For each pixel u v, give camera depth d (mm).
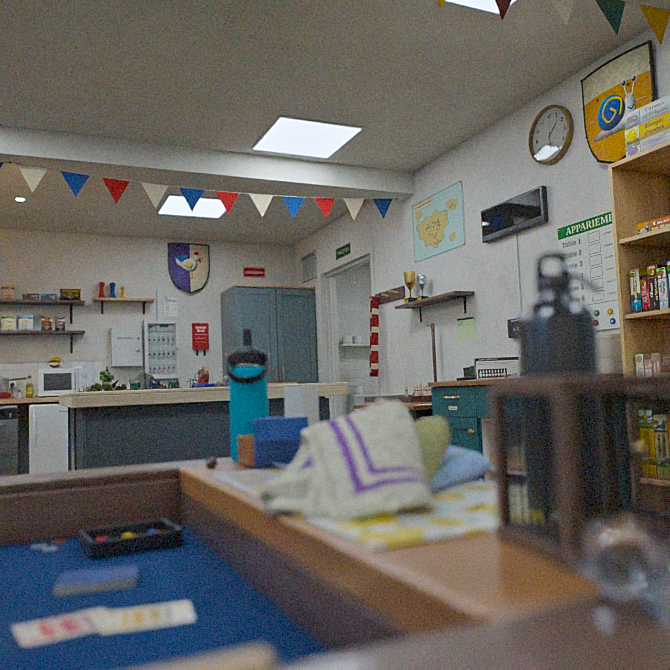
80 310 6752
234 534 829
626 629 334
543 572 439
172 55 3330
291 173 4868
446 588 413
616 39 3354
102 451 2116
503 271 4300
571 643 319
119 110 3944
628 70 3318
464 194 4686
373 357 5730
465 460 832
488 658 306
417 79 3703
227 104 3923
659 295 2806
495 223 4297
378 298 5813
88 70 3447
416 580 435
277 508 678
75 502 1070
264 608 677
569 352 610
